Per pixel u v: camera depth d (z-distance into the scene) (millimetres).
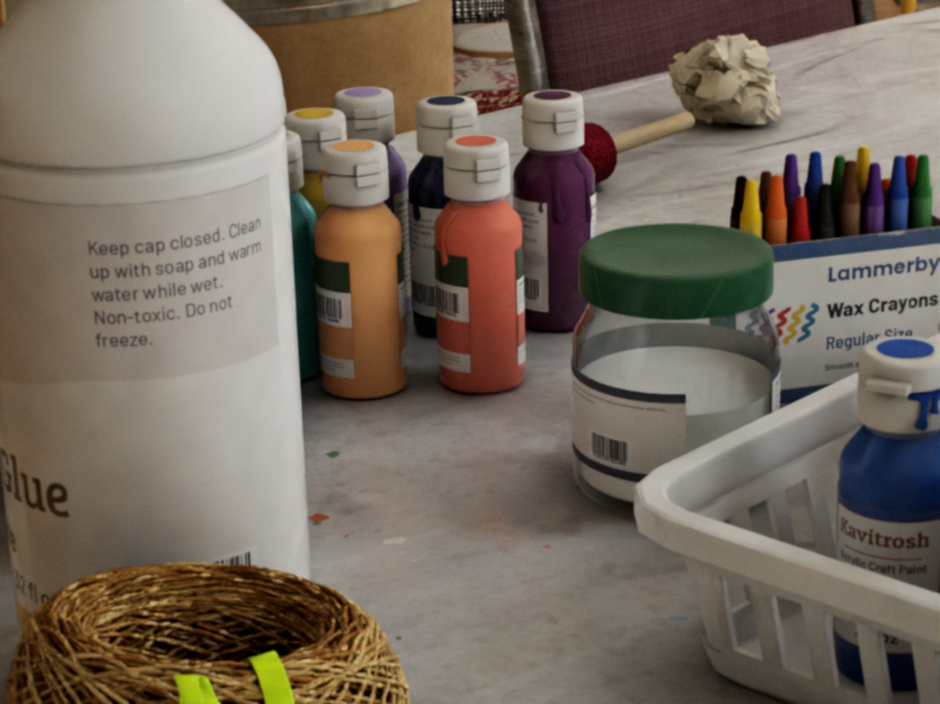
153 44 581
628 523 773
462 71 3243
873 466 629
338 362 885
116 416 601
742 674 655
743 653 649
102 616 572
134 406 600
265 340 614
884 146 1227
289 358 630
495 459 829
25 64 583
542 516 780
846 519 640
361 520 781
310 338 906
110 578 584
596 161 1149
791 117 1293
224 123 586
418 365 925
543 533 767
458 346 885
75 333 594
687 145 1240
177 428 604
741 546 613
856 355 872
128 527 612
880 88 1353
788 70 1404
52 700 534
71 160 578
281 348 623
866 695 624
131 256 586
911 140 1238
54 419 606
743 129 1270
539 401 883
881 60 1422
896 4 4281
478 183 865
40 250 590
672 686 664
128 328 592
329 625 568
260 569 595
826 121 1282
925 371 619
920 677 601
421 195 936
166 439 604
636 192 1156
